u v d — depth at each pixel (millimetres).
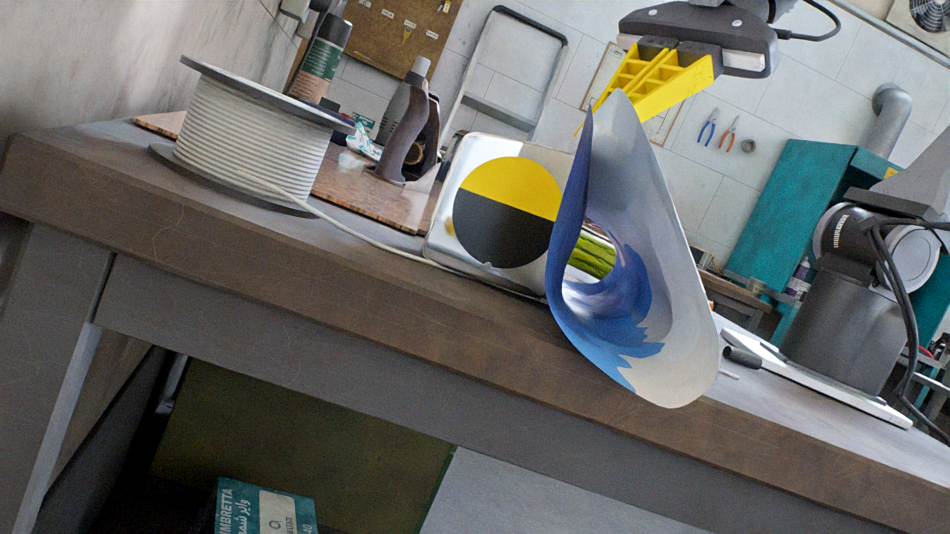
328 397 397
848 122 3773
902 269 662
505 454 419
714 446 420
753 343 745
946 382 2012
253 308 381
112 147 396
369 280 372
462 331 384
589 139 428
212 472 1667
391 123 1951
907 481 444
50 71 393
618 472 432
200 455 1655
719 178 3736
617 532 2554
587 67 3525
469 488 2397
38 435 379
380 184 787
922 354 3399
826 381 678
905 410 2061
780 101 3698
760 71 516
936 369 3413
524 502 2471
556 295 434
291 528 1361
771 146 3741
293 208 421
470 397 409
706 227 3782
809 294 709
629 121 426
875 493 443
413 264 433
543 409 417
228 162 411
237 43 993
